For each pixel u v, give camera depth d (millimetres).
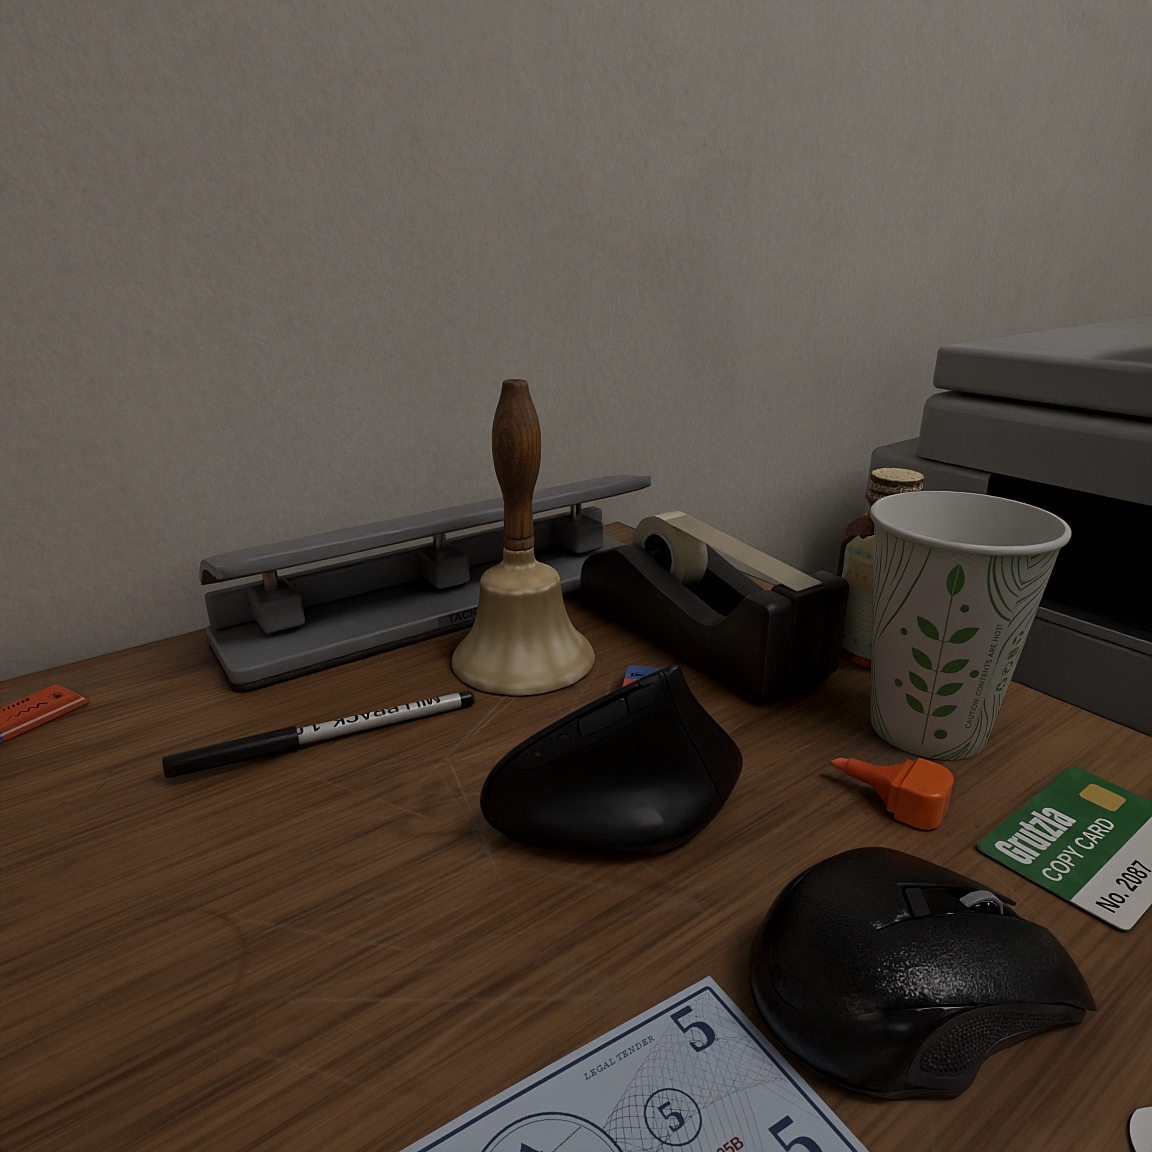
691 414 722
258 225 468
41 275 416
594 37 556
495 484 621
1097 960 267
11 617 455
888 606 357
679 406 711
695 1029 244
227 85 438
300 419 517
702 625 433
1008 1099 224
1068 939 275
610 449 679
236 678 429
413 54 490
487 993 258
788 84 671
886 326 852
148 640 503
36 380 428
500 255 564
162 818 339
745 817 335
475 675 434
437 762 373
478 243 552
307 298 497
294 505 532
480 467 608
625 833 304
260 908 293
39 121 396
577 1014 251
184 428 478
